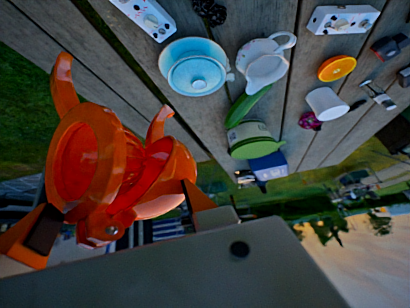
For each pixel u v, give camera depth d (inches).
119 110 34.32
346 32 13.05
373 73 19.25
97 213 3.90
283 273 2.17
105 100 31.50
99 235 3.63
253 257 2.34
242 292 2.02
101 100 31.37
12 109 50.35
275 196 301.67
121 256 2.43
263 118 24.43
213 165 114.31
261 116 23.91
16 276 2.27
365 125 31.07
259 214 352.85
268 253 2.38
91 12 31.80
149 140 7.18
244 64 13.28
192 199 3.97
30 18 19.61
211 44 13.07
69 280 2.20
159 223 369.77
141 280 2.17
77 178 5.72
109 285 2.14
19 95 46.36
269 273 2.18
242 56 13.10
